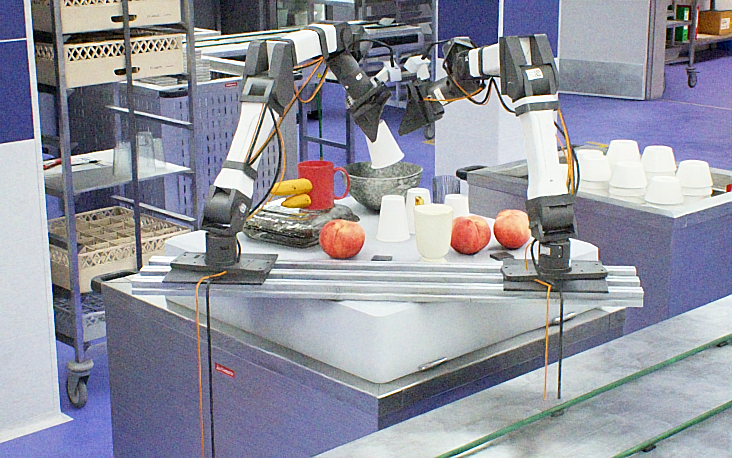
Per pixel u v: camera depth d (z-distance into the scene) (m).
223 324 2.829
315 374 2.565
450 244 2.822
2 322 4.409
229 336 2.763
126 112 5.053
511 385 2.540
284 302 2.668
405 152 8.920
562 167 4.320
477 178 4.287
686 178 4.094
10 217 4.355
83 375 4.652
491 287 2.506
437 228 2.697
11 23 4.229
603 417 2.392
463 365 2.590
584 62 10.967
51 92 4.486
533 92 2.555
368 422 2.477
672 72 12.253
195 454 2.954
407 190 3.128
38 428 4.562
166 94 5.791
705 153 8.824
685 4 13.409
